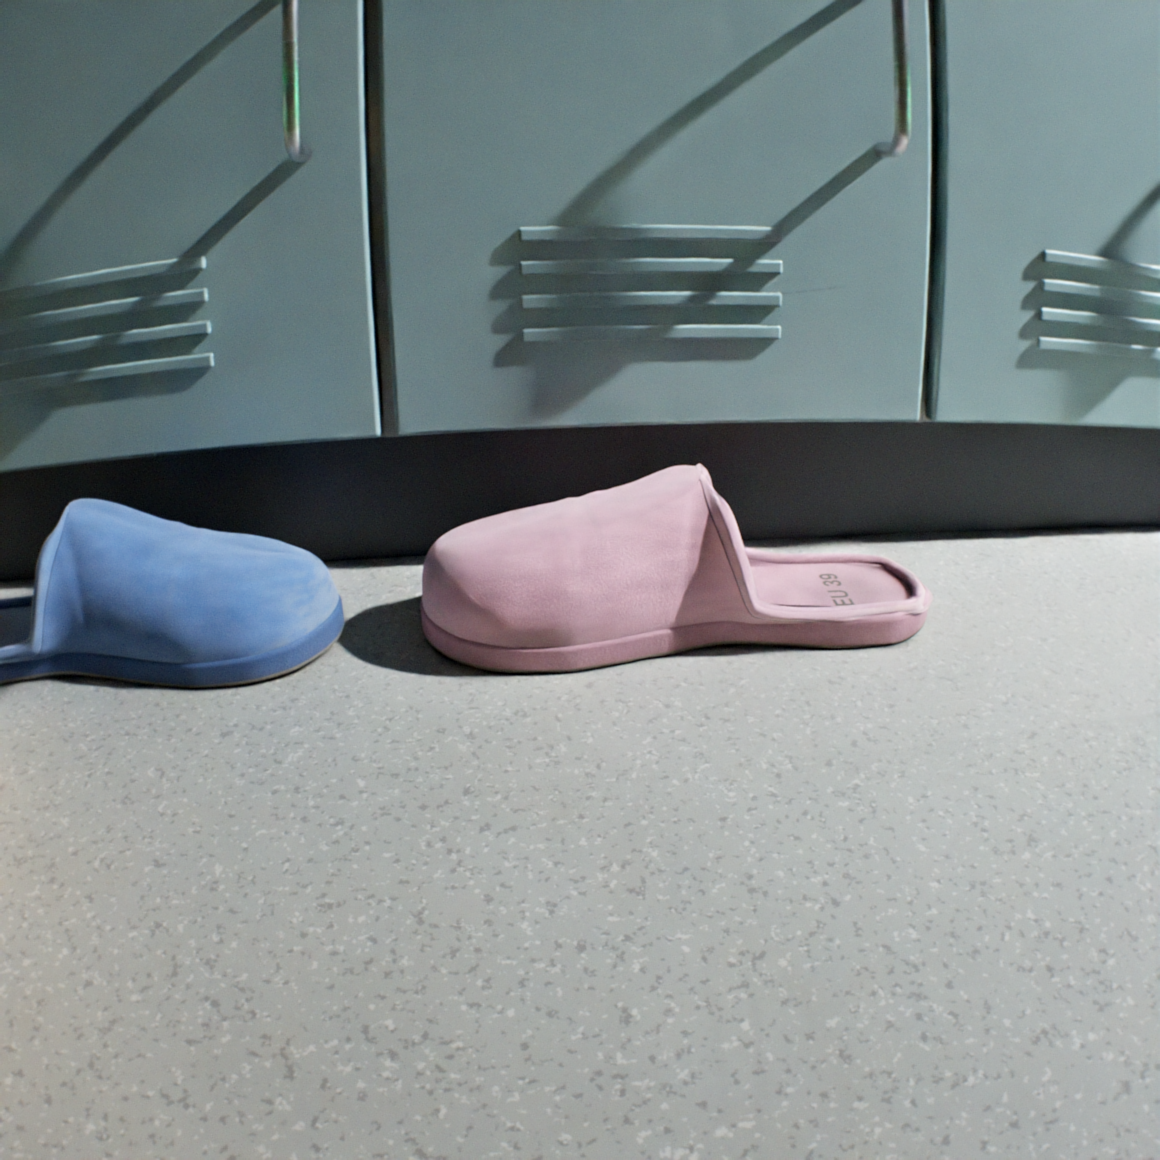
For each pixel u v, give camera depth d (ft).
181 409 1.617
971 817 1.098
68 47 1.308
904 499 1.919
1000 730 1.269
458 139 1.474
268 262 1.528
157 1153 0.667
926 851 1.047
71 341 1.530
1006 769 1.183
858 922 0.950
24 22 1.269
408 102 1.438
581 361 1.653
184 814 1.130
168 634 1.374
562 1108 0.749
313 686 1.429
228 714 1.352
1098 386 1.742
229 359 1.590
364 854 1.074
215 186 1.460
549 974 0.904
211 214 1.480
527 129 1.477
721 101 1.478
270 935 0.943
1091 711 1.296
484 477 1.827
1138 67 1.457
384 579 1.787
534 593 1.406
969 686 1.384
